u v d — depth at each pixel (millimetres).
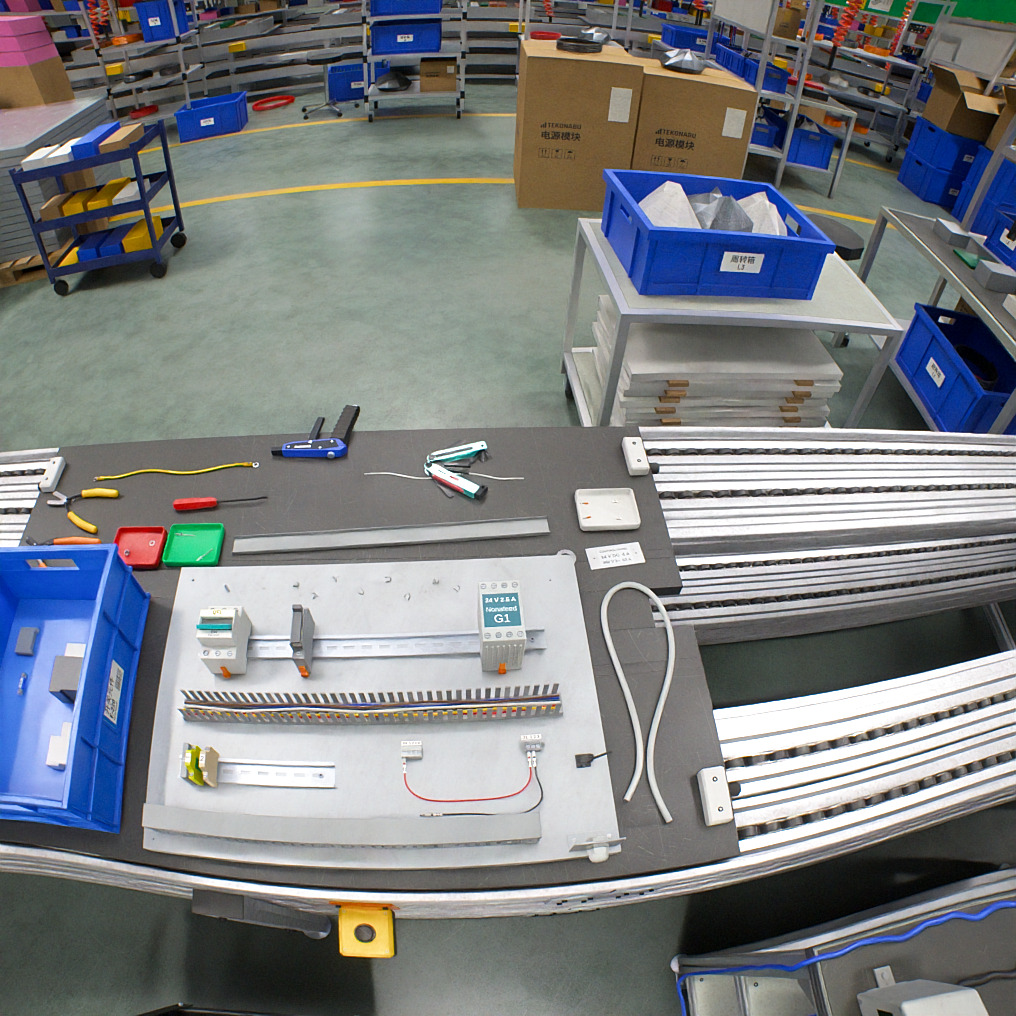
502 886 701
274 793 738
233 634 809
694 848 732
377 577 964
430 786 762
